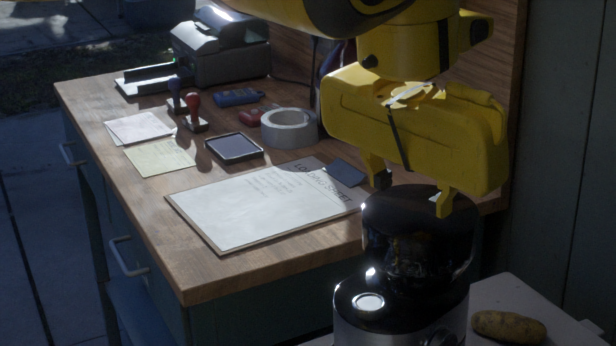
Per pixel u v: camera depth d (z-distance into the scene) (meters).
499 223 1.328
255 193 1.285
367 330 0.752
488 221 1.357
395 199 0.810
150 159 1.429
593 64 1.049
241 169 1.382
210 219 1.208
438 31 0.606
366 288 0.814
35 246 2.878
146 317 1.934
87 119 1.630
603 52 1.028
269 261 1.101
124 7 5.844
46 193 3.283
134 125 1.579
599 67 1.041
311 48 1.639
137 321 1.919
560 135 1.142
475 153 0.619
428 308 0.777
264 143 1.481
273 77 1.818
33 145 3.768
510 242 1.312
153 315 1.941
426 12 0.598
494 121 0.609
